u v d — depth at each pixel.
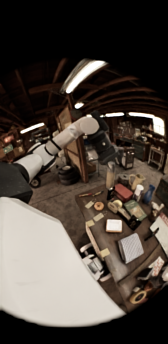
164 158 1.584
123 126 2.983
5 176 0.130
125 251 0.353
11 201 0.065
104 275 0.581
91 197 0.855
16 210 0.060
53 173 3.165
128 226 0.523
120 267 0.322
